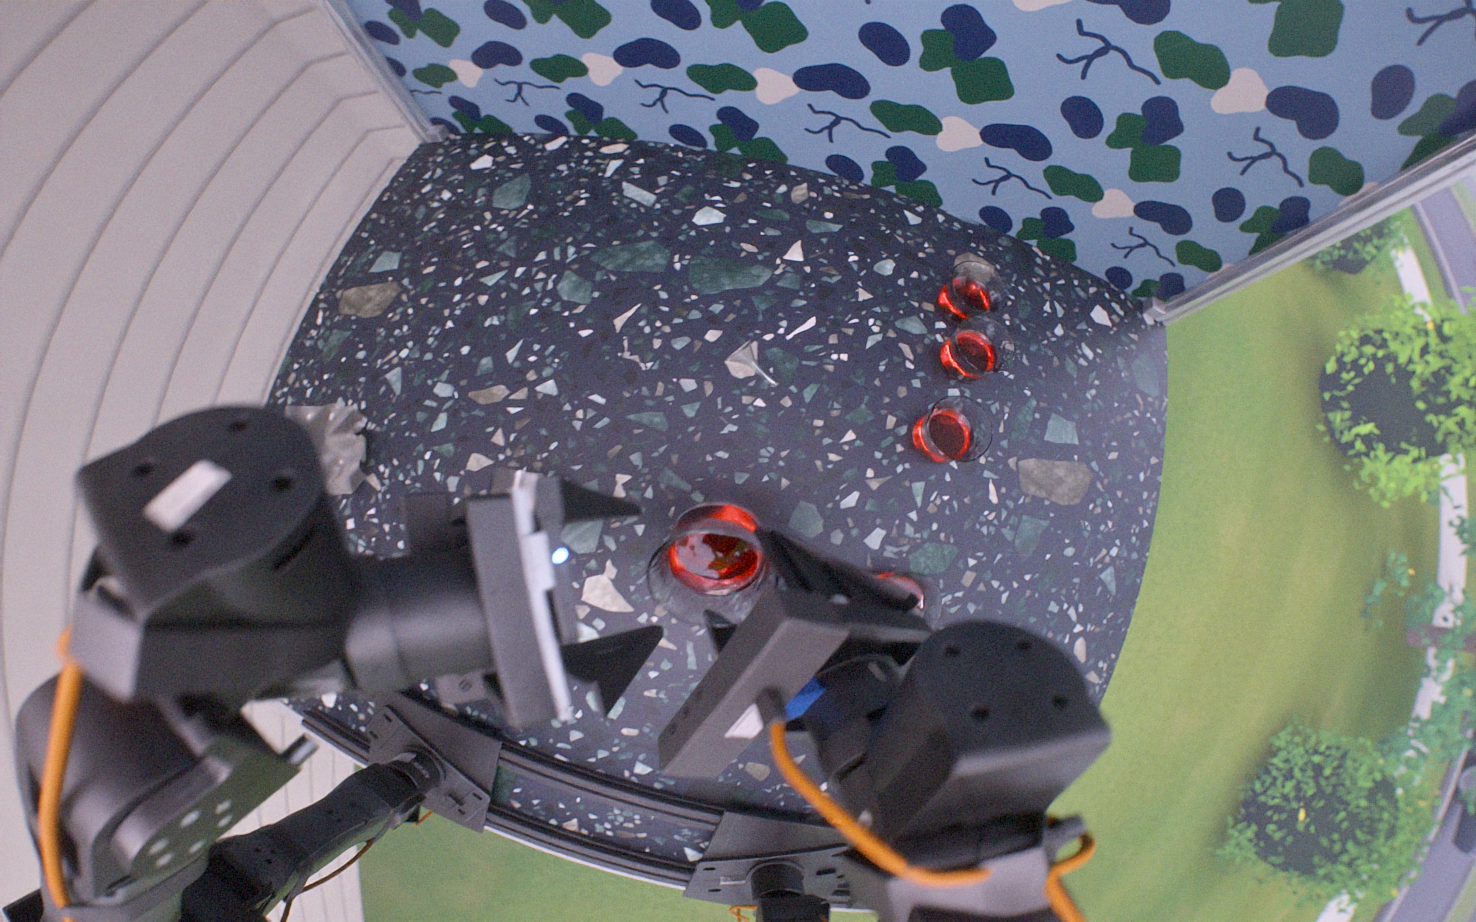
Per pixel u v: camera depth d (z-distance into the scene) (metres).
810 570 0.265
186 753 0.061
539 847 0.461
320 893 0.804
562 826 0.465
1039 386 0.544
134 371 0.396
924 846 0.108
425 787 0.388
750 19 0.338
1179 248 0.425
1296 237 0.279
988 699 0.112
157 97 0.236
